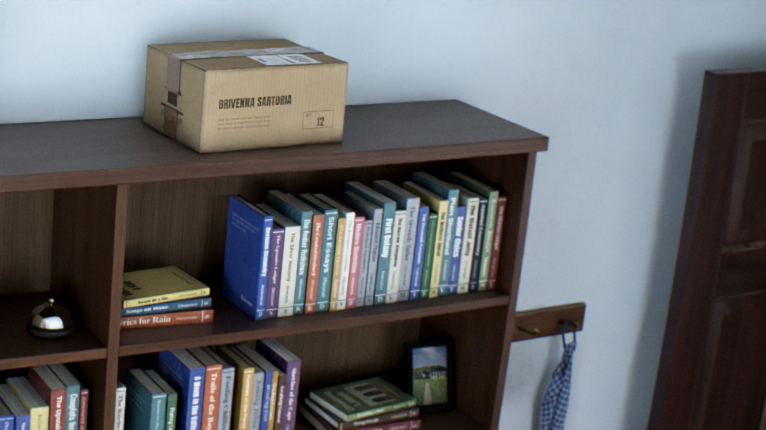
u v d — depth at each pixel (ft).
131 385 8.925
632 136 10.779
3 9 8.662
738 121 10.441
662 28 10.660
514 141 9.001
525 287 10.697
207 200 9.415
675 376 10.797
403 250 9.105
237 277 8.981
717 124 10.359
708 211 10.525
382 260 9.040
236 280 8.994
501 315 9.429
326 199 9.127
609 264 10.984
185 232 9.407
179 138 8.554
